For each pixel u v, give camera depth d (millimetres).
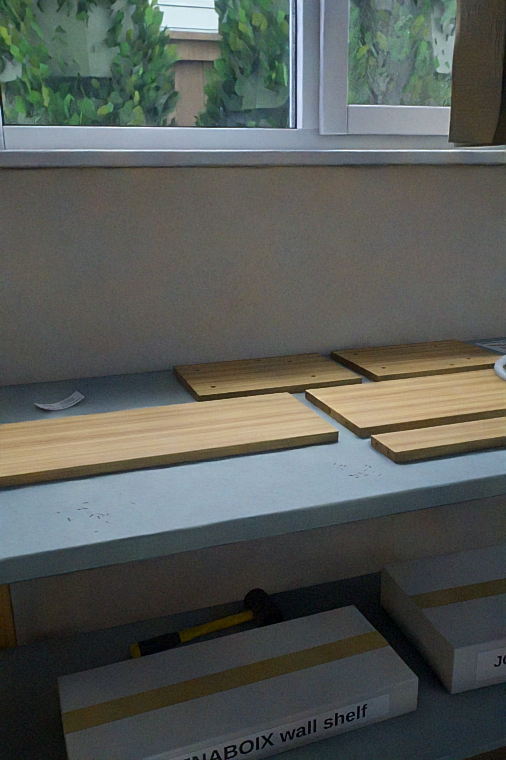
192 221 1400
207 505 830
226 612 1524
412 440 985
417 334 1639
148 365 1447
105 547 751
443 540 1828
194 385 1274
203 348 1477
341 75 1485
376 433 1051
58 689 1202
